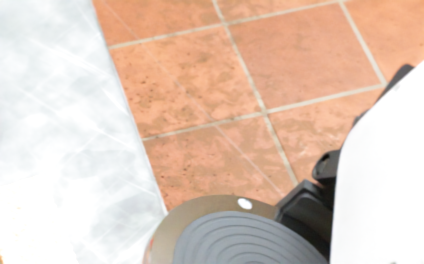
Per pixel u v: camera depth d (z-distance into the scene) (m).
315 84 1.840
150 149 1.752
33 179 0.556
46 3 0.644
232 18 1.926
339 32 1.911
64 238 0.536
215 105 1.808
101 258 0.541
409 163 0.333
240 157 1.746
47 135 0.586
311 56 1.877
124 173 0.572
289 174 1.730
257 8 1.941
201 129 1.777
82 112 0.596
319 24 1.921
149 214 0.557
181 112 1.798
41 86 0.606
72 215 0.556
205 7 1.940
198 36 1.898
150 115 1.793
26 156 0.578
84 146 0.582
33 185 0.554
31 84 0.607
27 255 0.530
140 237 0.549
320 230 0.423
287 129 1.780
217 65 1.860
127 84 1.832
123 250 0.544
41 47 0.623
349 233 0.348
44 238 0.535
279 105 1.812
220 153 1.750
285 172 1.730
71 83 0.608
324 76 1.851
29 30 0.631
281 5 1.947
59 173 0.571
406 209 0.322
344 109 1.807
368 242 0.334
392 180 0.338
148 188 0.567
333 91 1.832
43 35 0.629
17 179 0.569
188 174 1.724
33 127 0.589
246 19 1.927
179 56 1.870
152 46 1.883
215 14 1.931
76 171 0.572
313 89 1.834
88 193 0.564
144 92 1.822
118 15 1.925
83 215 0.556
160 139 1.764
